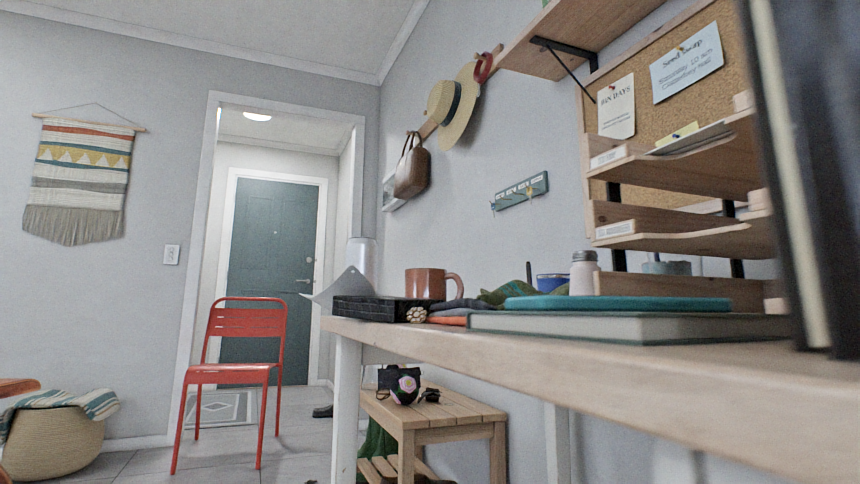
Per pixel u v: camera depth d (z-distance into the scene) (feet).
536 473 3.700
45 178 7.508
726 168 1.640
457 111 5.372
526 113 4.322
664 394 0.470
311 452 7.211
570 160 3.636
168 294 7.885
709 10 2.522
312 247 14.179
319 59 9.493
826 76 0.532
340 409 2.637
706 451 0.426
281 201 14.101
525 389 0.708
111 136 7.979
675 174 1.721
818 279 0.498
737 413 0.399
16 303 7.092
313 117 9.549
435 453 5.662
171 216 8.146
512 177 4.475
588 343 0.693
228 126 13.102
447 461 5.314
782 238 0.601
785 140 0.597
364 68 9.828
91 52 8.192
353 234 9.310
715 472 0.479
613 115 3.160
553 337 0.809
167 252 7.980
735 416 0.400
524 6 4.512
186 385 6.530
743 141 1.380
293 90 9.482
